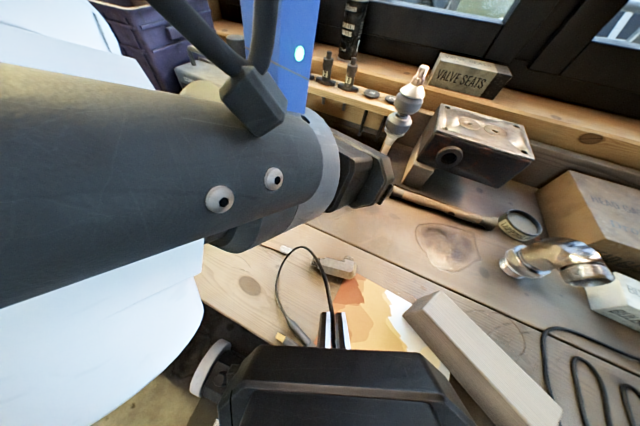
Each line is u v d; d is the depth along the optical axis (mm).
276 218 93
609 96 434
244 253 338
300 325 282
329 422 76
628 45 381
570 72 422
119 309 54
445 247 374
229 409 93
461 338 232
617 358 287
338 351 106
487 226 391
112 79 52
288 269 328
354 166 139
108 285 52
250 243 95
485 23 425
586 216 357
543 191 459
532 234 374
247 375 94
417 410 79
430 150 391
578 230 361
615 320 316
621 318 308
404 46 522
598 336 302
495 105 439
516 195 473
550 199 435
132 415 804
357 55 562
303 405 82
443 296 259
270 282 313
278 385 89
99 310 51
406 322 293
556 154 428
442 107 417
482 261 363
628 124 427
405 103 235
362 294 312
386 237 378
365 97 455
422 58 523
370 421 75
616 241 317
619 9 349
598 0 352
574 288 345
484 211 435
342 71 522
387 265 345
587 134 407
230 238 93
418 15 459
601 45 382
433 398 82
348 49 500
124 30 410
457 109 416
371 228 387
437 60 465
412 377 90
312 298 304
